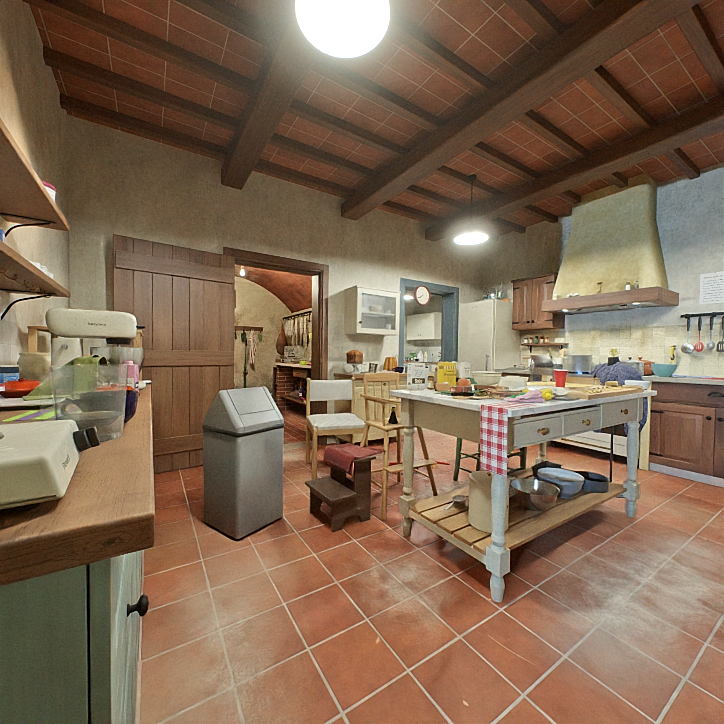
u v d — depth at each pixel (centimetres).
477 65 214.2
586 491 218.1
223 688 106.2
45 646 32.6
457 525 172.0
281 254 360.2
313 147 301.4
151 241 283.9
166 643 122.4
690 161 312.1
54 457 37.3
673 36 193.2
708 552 184.4
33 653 32.1
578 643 124.8
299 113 249.2
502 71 218.4
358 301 379.4
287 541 189.8
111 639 35.8
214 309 317.1
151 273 284.6
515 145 294.8
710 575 164.8
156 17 186.1
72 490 41.3
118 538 34.3
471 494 172.3
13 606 31.3
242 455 189.1
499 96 217.2
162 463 293.8
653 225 348.8
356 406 369.2
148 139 292.7
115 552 34.2
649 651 121.7
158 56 202.6
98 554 33.4
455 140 254.2
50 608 32.7
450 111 254.8
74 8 177.5
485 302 459.4
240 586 152.8
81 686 34.2
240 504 188.8
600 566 170.8
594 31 170.8
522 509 191.0
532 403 151.8
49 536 31.5
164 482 273.7
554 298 397.3
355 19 128.0
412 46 193.9
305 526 206.6
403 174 303.0
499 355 460.4
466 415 161.4
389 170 316.8
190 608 139.2
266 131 246.7
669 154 293.4
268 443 204.0
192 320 305.5
